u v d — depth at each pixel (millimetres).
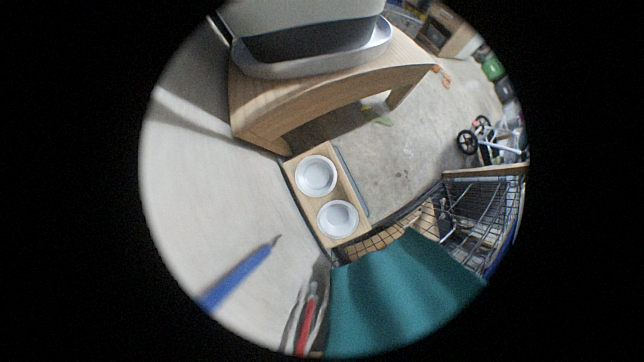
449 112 757
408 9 557
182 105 115
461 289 57
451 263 121
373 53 256
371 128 742
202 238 103
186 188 110
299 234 450
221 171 218
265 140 403
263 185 385
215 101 243
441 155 726
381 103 757
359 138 737
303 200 538
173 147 95
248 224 231
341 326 98
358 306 144
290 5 95
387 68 292
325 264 492
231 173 252
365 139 736
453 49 626
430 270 147
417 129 742
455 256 482
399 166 721
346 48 264
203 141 180
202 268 69
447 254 145
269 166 497
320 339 103
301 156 554
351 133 739
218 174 205
